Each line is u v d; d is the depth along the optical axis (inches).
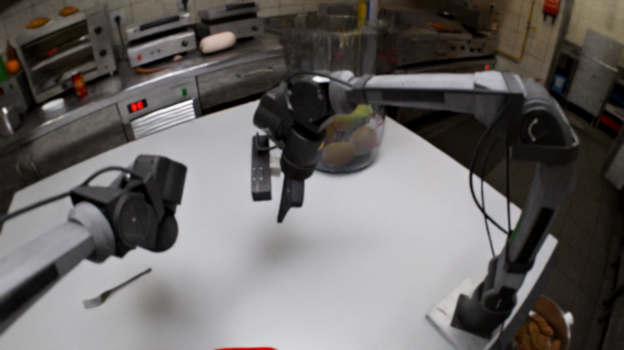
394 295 20.21
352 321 18.68
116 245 8.36
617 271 42.47
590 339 32.10
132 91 37.41
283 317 18.96
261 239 24.64
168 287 20.20
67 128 33.25
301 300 20.11
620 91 101.99
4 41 31.90
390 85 11.70
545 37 79.61
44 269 4.95
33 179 32.24
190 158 33.94
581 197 66.12
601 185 70.61
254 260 22.89
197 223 25.82
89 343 14.91
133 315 17.71
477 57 98.40
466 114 106.73
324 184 30.33
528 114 8.05
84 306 17.32
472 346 15.47
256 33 54.35
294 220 26.43
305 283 21.29
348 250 23.77
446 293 19.91
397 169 32.36
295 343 17.36
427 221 26.10
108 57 41.46
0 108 29.88
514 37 92.40
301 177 17.96
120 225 8.28
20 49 28.70
